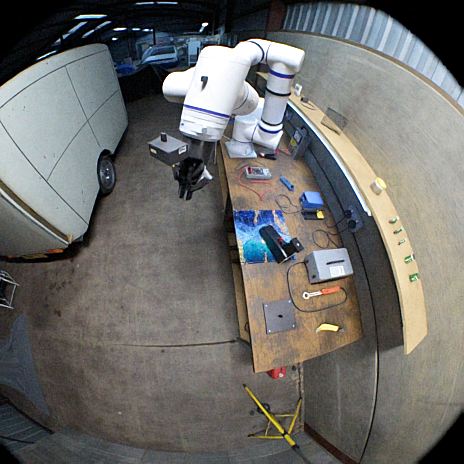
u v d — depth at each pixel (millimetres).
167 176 2243
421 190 382
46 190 857
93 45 618
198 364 1429
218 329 1572
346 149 681
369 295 766
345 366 862
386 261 644
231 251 1710
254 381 1384
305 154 1261
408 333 339
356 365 761
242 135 1035
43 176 789
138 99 3486
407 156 404
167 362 1411
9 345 1008
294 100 896
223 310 1644
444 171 228
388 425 288
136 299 1618
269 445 1013
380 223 501
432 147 246
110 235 1859
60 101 686
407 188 460
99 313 1518
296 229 992
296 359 715
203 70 193
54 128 757
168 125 2803
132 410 1151
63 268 1649
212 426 1161
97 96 1181
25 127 460
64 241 1233
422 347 335
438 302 308
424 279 403
